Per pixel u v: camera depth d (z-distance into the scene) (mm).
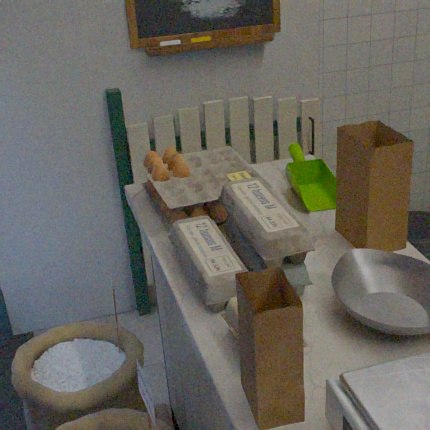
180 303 1468
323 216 1774
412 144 1499
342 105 2975
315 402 1200
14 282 2886
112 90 2616
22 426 2531
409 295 1451
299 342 1082
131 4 2512
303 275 1442
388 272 1485
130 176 2772
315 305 1444
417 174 3259
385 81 2985
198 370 1680
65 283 2960
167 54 2652
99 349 2025
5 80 2515
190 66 2700
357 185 1560
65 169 2734
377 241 1586
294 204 1836
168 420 2294
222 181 1775
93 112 2666
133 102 2696
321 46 2824
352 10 2794
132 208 1892
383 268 1490
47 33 2487
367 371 1096
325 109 2958
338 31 2817
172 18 2588
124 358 1983
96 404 1836
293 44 2787
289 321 1060
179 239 1560
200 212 1706
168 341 2089
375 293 1466
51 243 2858
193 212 1712
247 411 1188
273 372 1102
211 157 1903
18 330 2994
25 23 2450
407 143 1496
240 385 1244
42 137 2649
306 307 1439
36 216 2785
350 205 1614
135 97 2689
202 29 2641
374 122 1616
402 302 1435
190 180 1794
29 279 2901
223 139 2784
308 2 2728
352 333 1360
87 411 1842
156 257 1640
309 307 1439
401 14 2867
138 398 1970
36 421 1891
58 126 2649
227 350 1329
